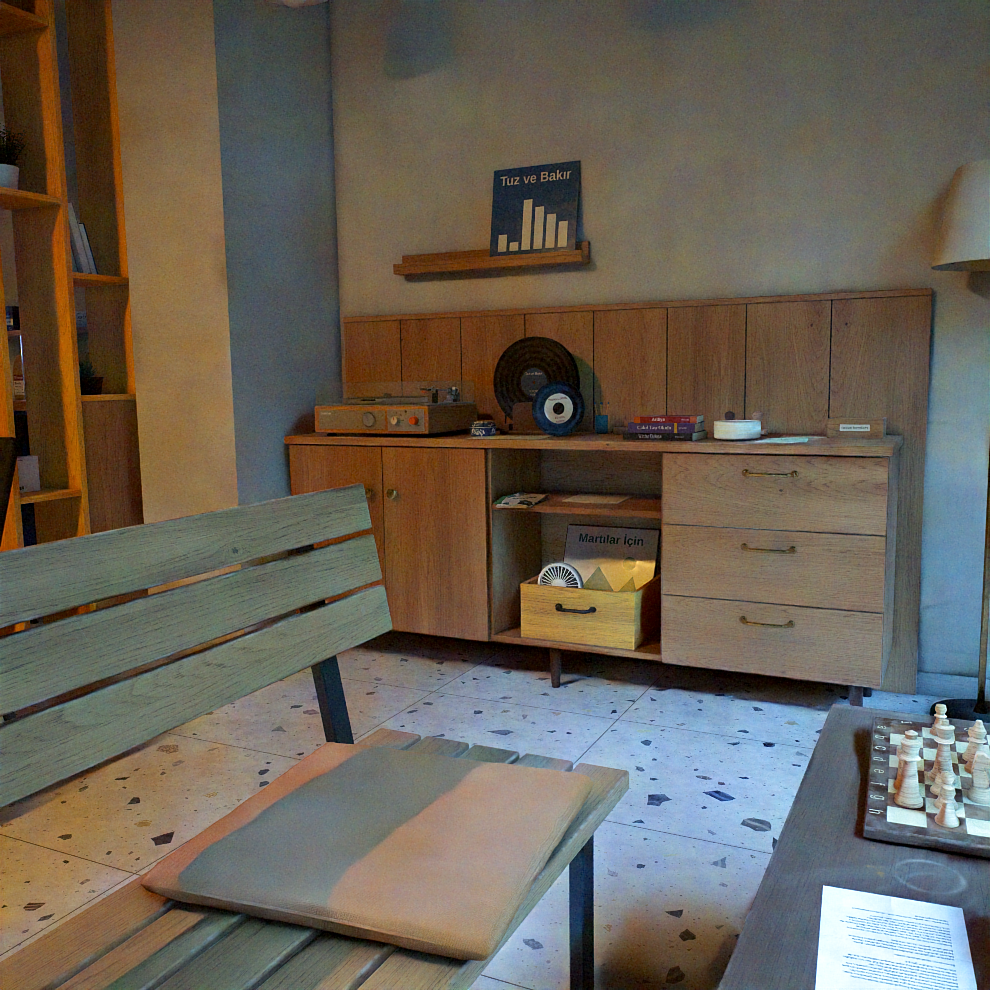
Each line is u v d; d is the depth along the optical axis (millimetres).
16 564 906
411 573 3107
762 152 2897
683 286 3050
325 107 3504
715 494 2637
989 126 2629
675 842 1996
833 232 2836
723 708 2785
